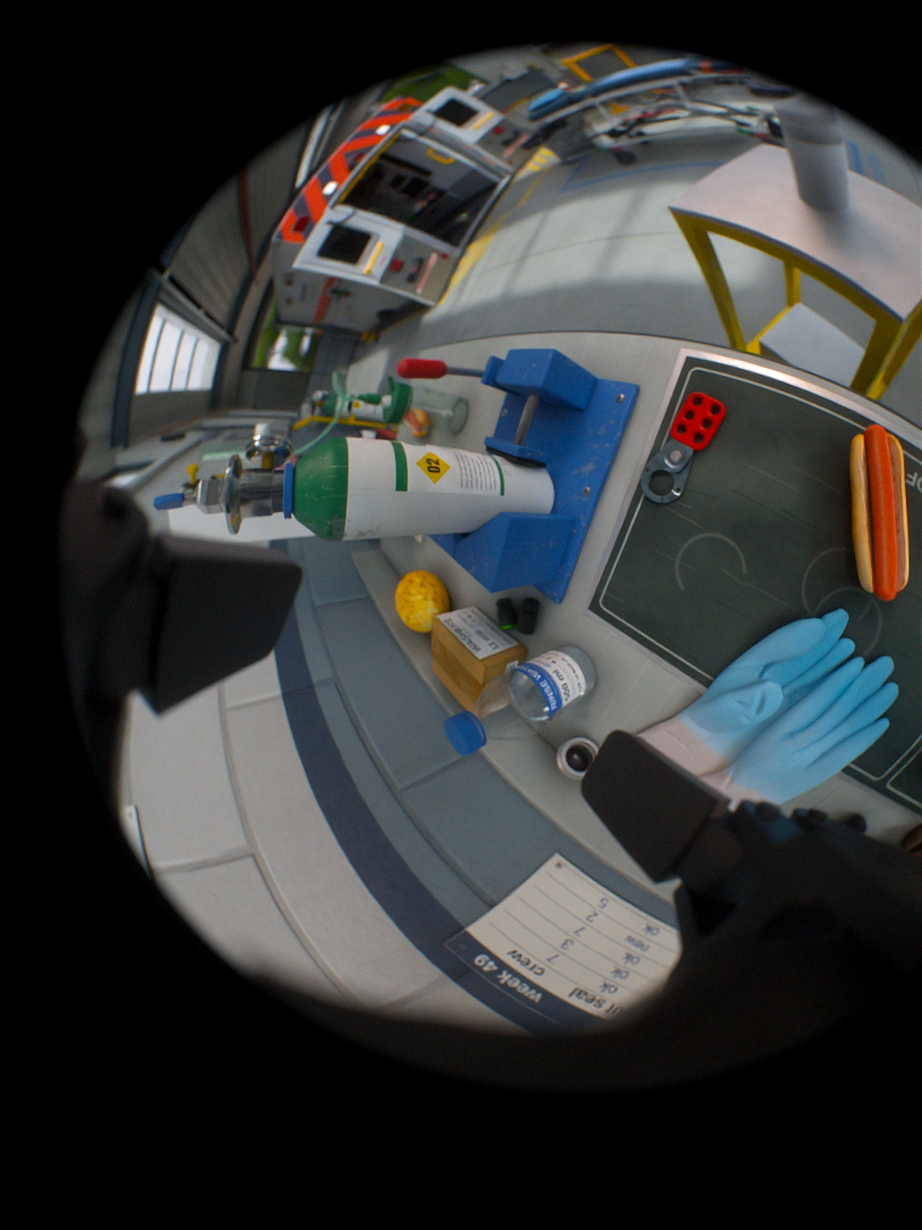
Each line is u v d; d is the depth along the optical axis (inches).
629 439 11.18
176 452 21.00
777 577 8.70
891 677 6.25
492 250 62.73
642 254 38.39
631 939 6.47
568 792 13.42
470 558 11.16
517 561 10.97
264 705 9.83
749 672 9.18
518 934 6.03
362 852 6.90
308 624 16.91
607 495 12.09
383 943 3.38
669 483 10.52
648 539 11.29
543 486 12.19
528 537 10.80
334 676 14.73
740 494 9.10
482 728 8.84
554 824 11.80
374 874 6.25
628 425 11.11
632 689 12.47
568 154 32.71
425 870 7.63
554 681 11.29
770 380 7.71
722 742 9.82
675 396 9.81
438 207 70.62
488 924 6.13
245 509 4.33
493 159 40.77
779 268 25.67
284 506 5.23
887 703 6.08
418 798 10.88
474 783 13.05
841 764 6.92
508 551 10.32
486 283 65.20
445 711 16.70
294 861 4.39
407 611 17.69
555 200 45.48
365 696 14.77
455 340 75.43
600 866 10.46
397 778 11.33
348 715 12.98
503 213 58.18
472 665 13.96
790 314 21.95
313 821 6.73
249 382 152.57
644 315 41.81
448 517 9.16
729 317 21.90
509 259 58.68
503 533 9.87
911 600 5.81
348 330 109.29
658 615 11.41
